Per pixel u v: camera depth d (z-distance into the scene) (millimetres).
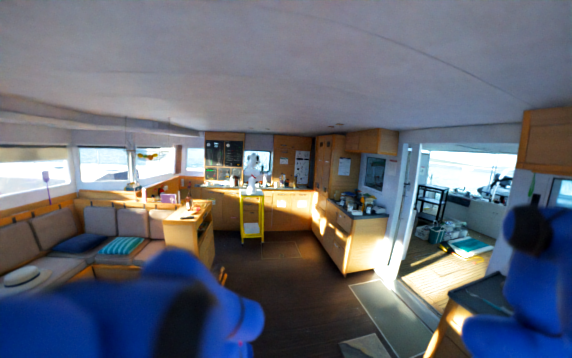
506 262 955
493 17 276
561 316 162
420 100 899
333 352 1263
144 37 448
